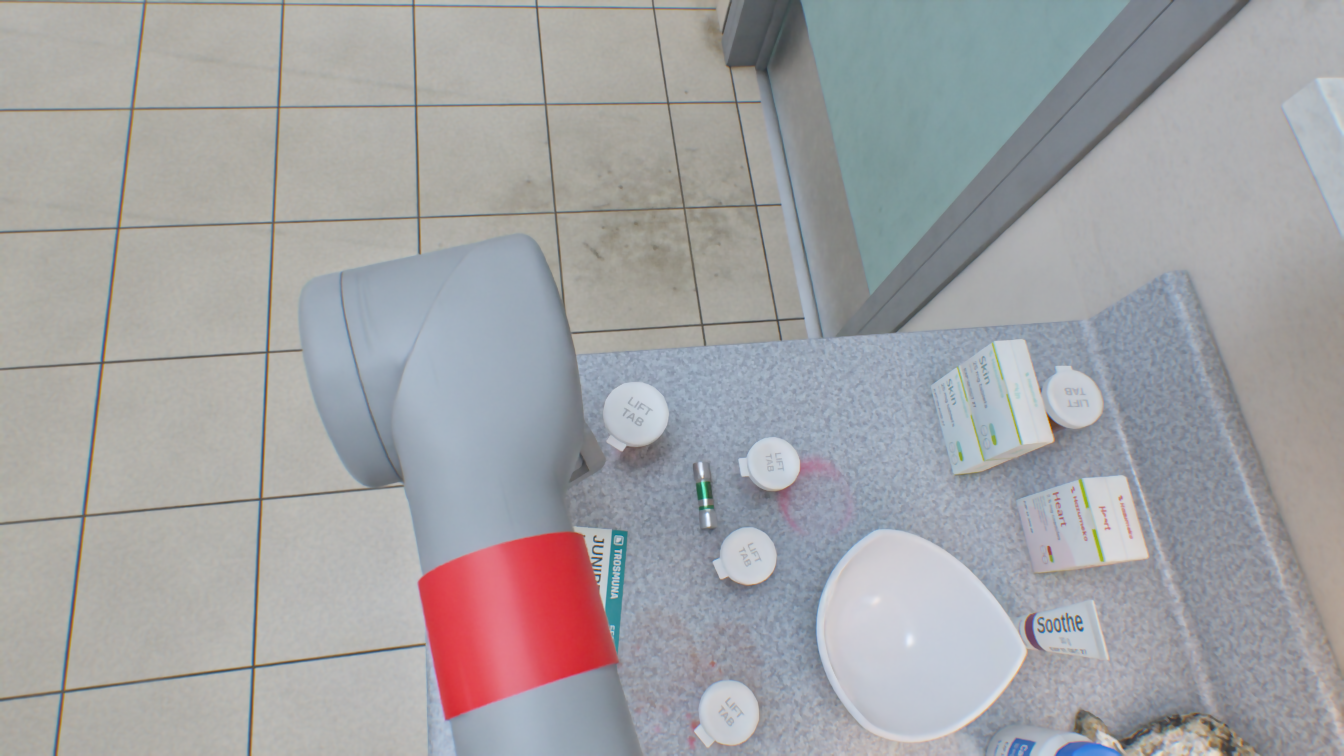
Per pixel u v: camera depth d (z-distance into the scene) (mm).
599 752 156
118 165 1583
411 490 192
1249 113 556
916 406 653
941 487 631
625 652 553
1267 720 555
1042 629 546
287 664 1319
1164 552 635
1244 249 568
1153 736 554
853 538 606
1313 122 321
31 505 1346
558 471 200
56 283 1483
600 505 586
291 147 1653
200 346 1481
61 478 1368
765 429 626
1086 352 695
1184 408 606
